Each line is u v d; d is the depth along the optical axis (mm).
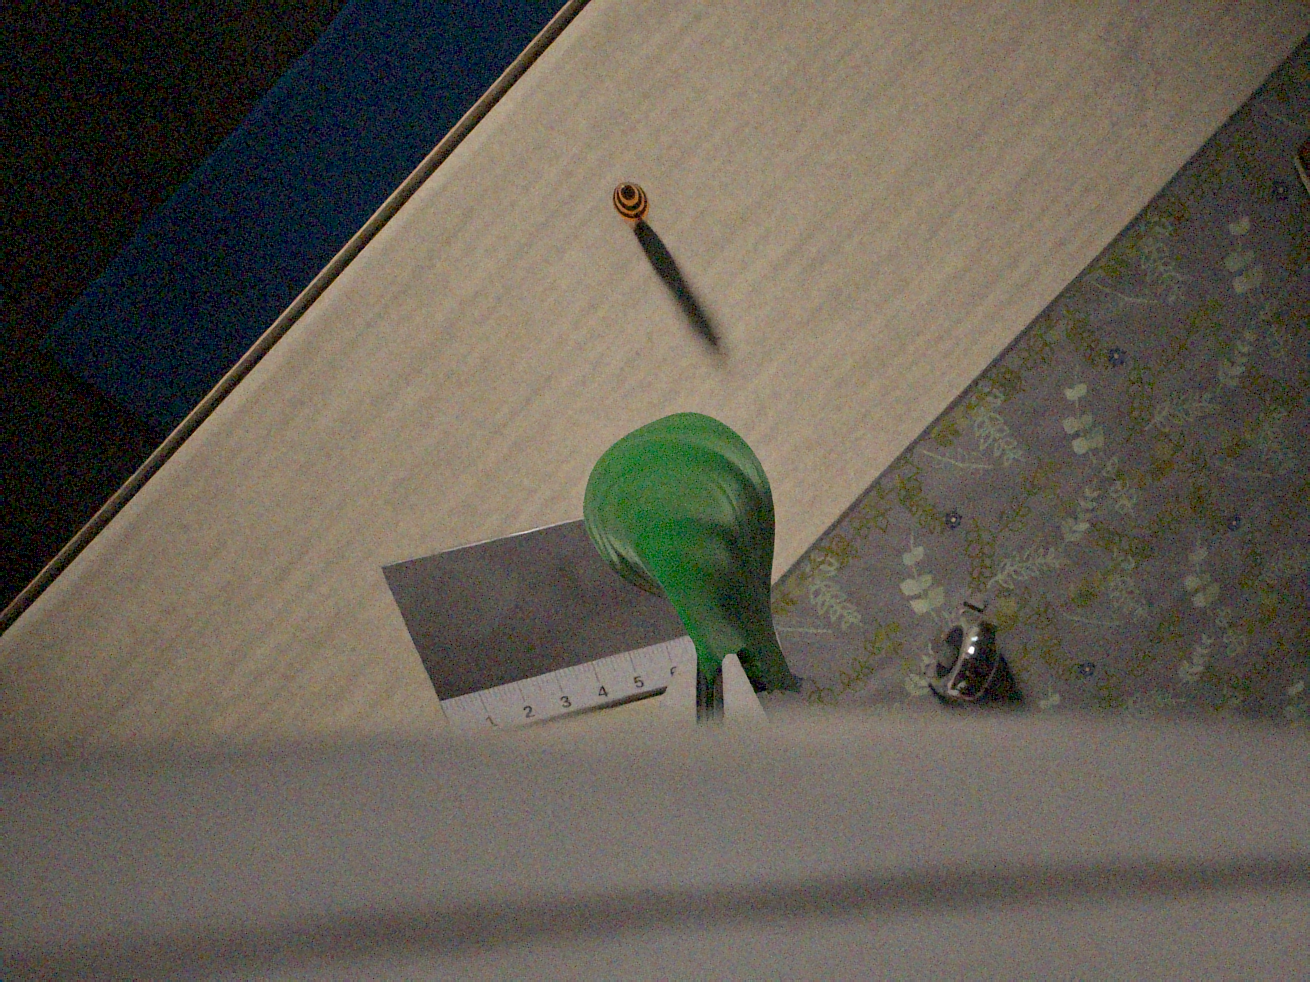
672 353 540
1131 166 575
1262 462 673
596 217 505
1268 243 616
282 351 488
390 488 523
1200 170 587
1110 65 551
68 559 513
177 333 1136
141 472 499
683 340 539
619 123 493
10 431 1131
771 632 333
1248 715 750
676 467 284
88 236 1089
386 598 542
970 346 586
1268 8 565
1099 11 539
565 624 574
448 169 481
